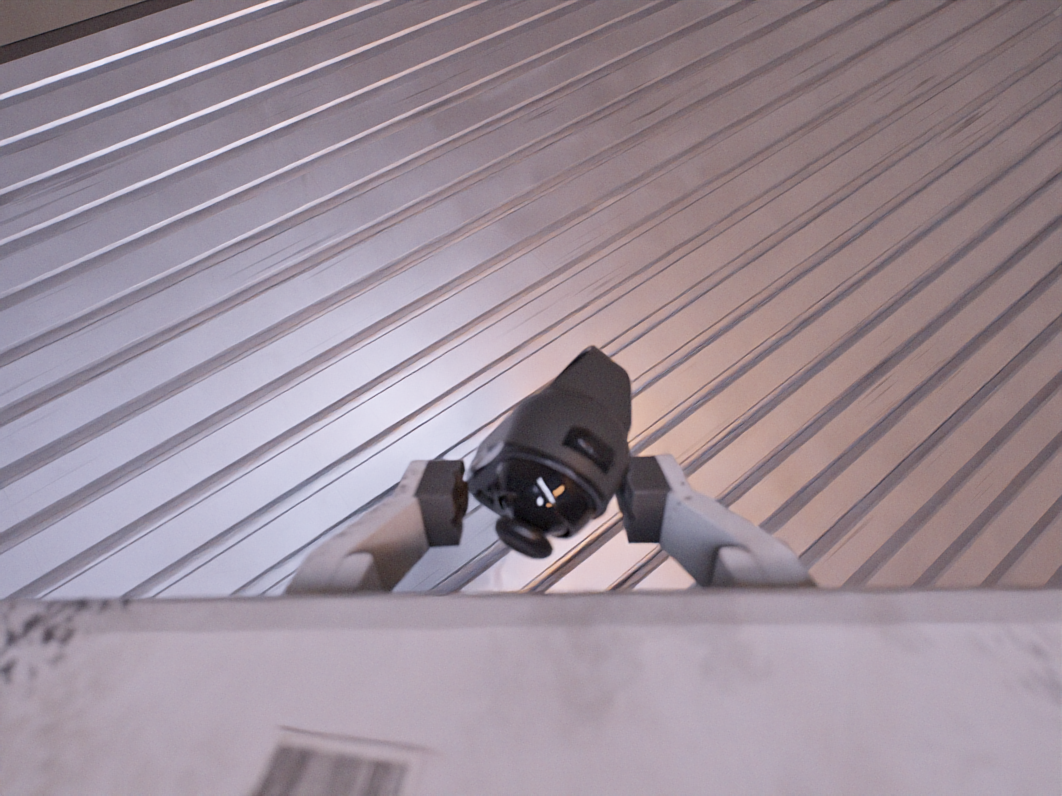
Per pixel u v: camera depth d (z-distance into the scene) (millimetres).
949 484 282
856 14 350
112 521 207
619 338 276
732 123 310
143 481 213
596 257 285
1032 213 330
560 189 278
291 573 214
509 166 290
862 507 268
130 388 220
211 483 225
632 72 306
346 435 230
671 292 274
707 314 275
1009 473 281
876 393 280
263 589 221
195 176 247
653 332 267
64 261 228
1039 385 299
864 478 266
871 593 54
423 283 253
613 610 53
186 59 261
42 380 216
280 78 267
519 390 248
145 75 256
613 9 315
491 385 246
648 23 317
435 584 221
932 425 280
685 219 287
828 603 53
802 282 289
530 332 256
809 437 267
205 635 52
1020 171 338
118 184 240
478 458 105
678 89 308
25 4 841
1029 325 308
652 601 54
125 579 203
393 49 283
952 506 271
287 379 238
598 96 297
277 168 255
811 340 281
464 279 265
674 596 55
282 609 55
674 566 239
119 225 236
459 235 273
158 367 224
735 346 273
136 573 204
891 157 339
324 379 234
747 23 330
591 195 281
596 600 55
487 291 257
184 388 235
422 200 266
